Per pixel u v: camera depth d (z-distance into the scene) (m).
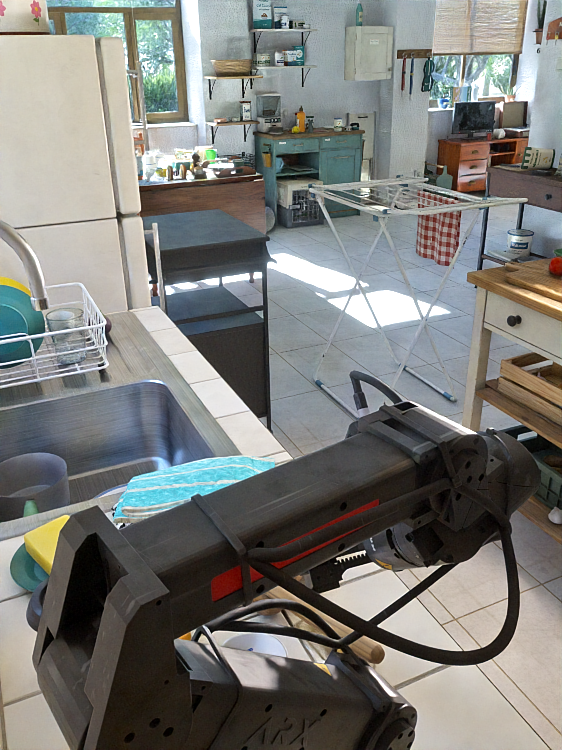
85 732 0.327
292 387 3.360
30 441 1.294
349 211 6.796
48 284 1.672
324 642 0.541
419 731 0.648
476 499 0.450
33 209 1.591
